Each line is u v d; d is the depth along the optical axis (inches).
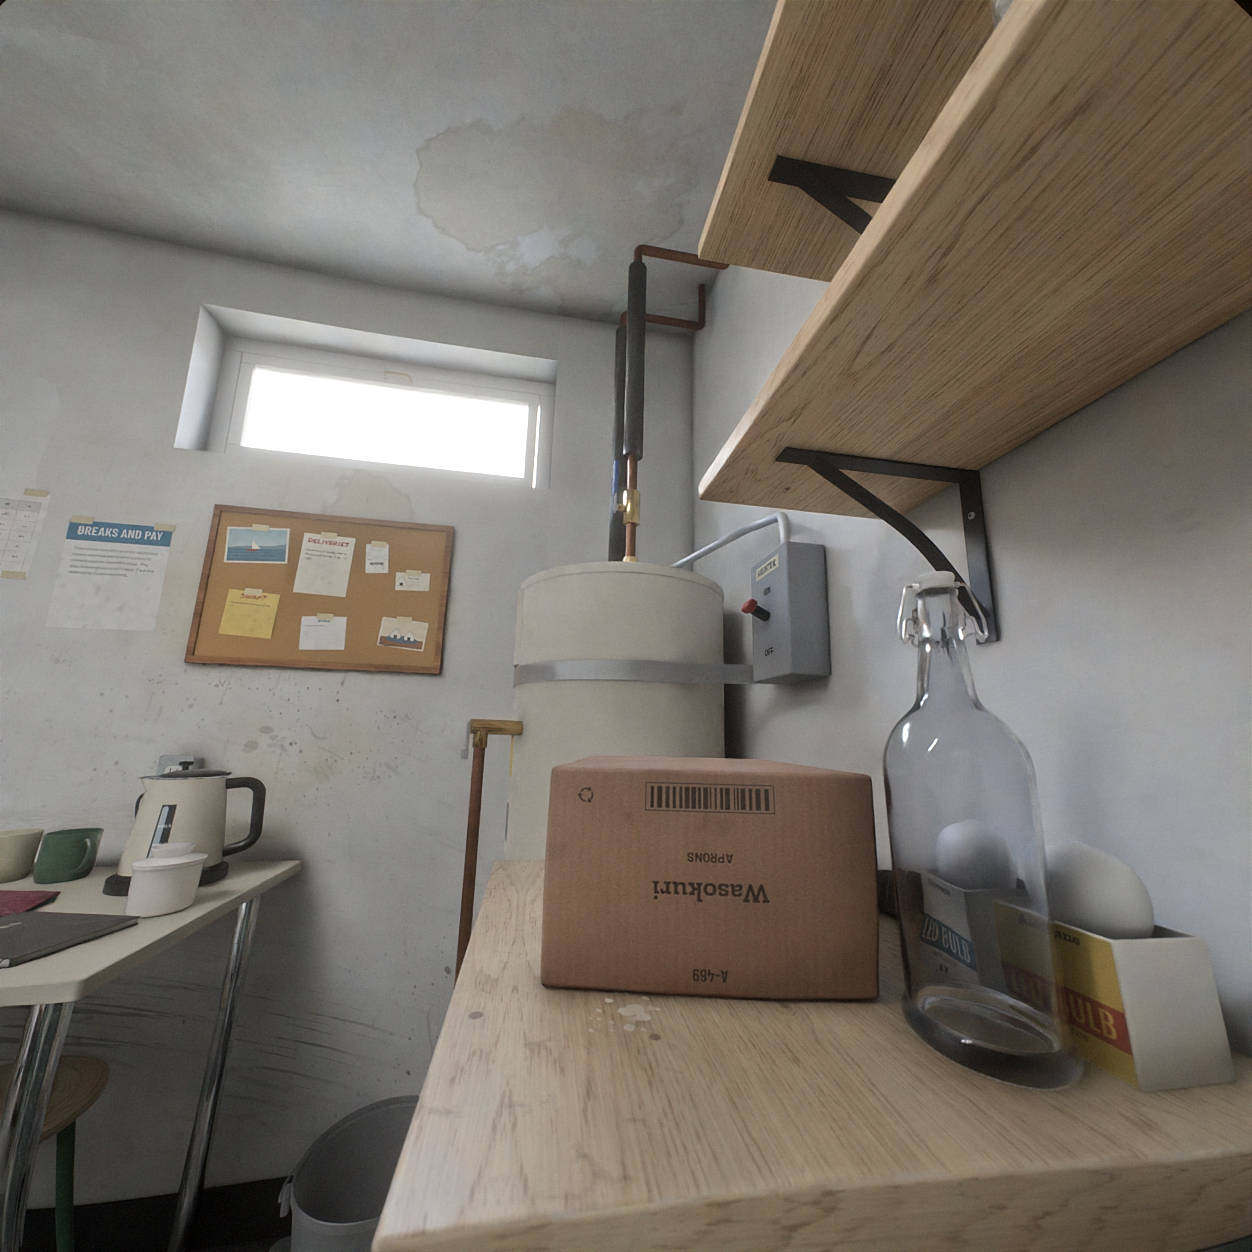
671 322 58.71
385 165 49.37
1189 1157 9.74
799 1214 8.45
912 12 18.72
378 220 54.37
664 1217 8.12
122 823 47.32
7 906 34.53
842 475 20.36
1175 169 10.63
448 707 53.98
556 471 61.15
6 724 47.38
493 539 58.26
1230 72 9.13
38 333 54.22
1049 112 9.69
